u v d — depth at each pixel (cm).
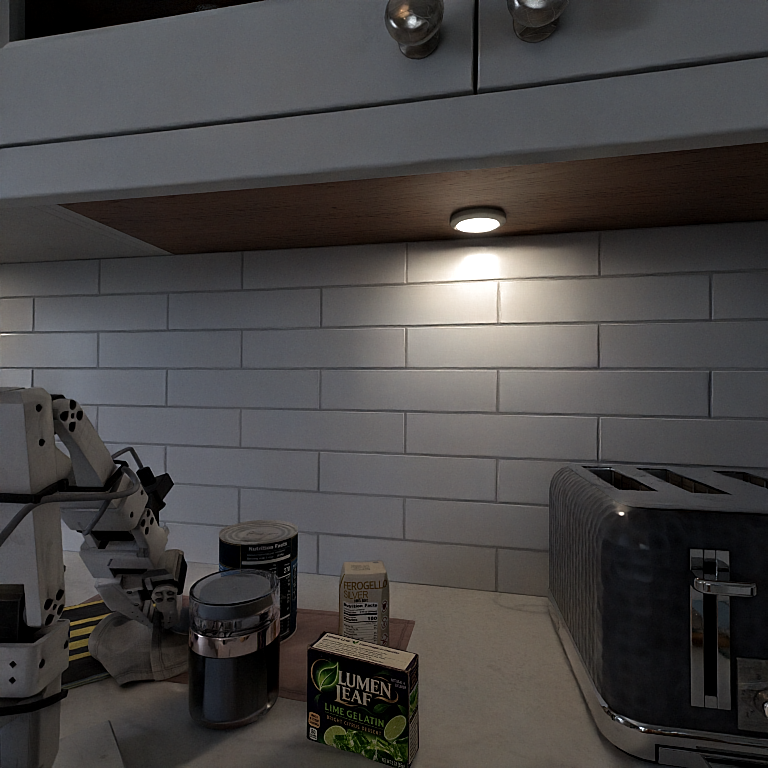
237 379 75.4
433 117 35.6
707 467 61.3
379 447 70.4
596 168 46.5
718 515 36.8
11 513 27.9
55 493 29.7
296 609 55.7
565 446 64.8
